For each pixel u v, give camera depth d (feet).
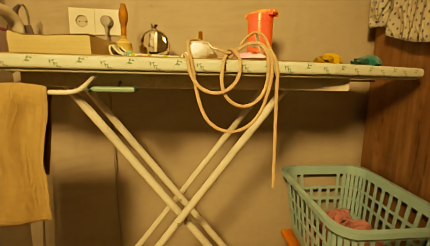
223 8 2.900
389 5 2.785
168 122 3.043
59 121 2.891
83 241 3.164
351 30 3.124
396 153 2.777
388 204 2.726
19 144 1.370
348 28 3.115
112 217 3.157
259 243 3.470
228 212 3.336
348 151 3.398
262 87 1.894
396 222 2.776
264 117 2.032
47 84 1.709
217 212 3.317
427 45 2.410
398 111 2.751
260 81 1.884
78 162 2.994
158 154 3.093
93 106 2.909
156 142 3.066
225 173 3.239
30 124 1.382
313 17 3.041
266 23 2.325
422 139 2.461
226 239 3.399
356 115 3.323
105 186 3.081
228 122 3.132
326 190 3.278
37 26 2.703
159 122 3.030
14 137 1.352
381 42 3.003
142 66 1.543
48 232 3.091
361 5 3.086
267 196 3.365
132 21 2.807
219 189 3.266
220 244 2.646
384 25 2.822
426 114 2.419
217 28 2.929
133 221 3.199
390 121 2.863
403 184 2.684
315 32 3.074
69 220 3.098
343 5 3.060
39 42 1.622
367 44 3.179
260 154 3.253
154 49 2.429
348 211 2.998
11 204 1.386
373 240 1.902
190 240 3.338
